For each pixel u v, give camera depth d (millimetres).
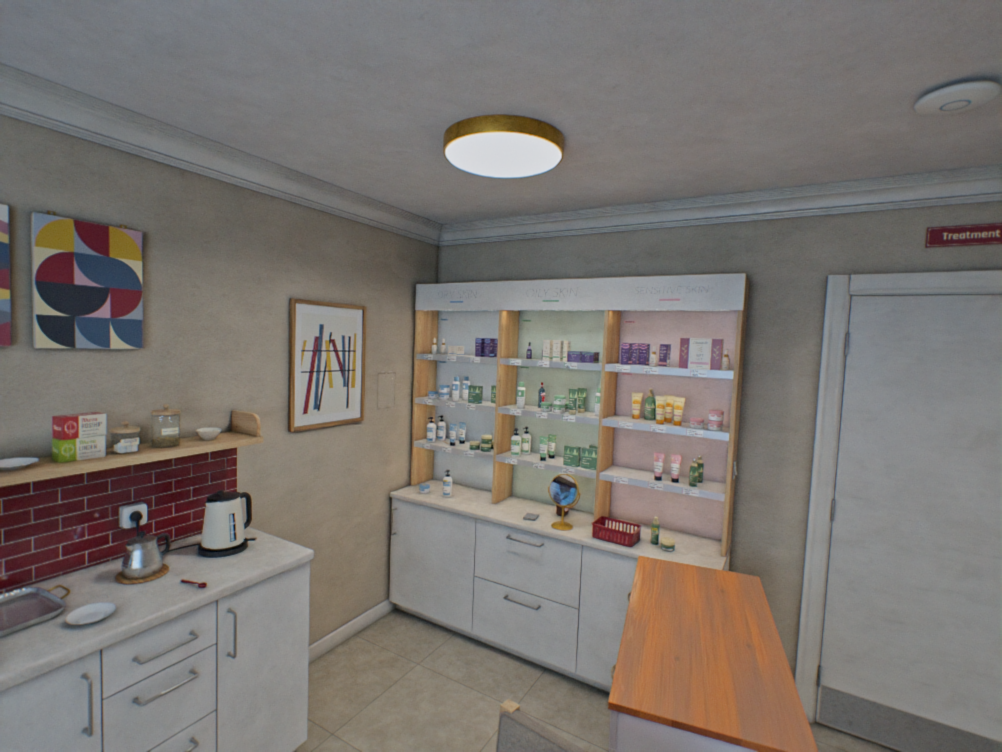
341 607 2946
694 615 1792
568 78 1464
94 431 1733
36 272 1656
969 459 2125
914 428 2214
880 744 2330
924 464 2201
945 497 2169
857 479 2326
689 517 2690
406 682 2629
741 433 2571
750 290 2526
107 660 1468
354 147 2059
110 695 1486
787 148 1904
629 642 1613
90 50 1411
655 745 1323
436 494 3212
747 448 2559
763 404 2515
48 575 1748
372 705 2455
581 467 2797
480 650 2925
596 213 2844
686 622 1744
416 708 2446
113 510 1904
